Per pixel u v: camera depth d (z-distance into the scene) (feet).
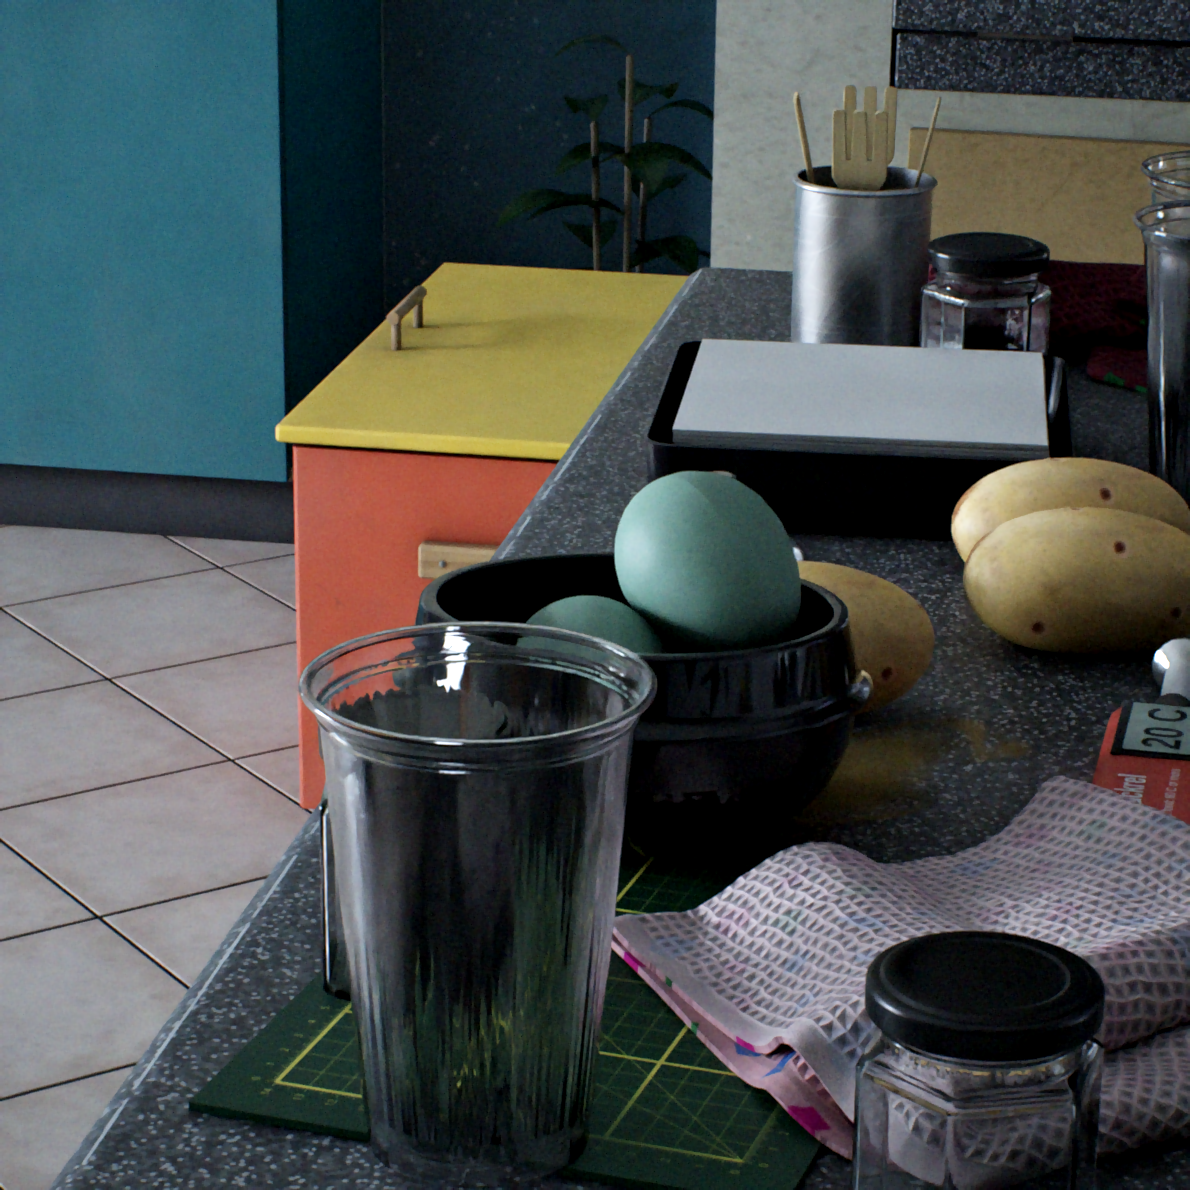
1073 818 3.563
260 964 3.415
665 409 5.083
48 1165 9.022
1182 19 8.955
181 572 13.883
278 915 3.532
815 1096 3.073
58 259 13.781
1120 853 3.449
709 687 3.498
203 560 14.041
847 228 5.566
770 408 4.941
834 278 5.602
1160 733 3.849
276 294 13.676
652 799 3.518
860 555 4.750
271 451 13.905
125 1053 9.667
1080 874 3.431
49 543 14.222
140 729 12.149
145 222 13.666
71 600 13.514
